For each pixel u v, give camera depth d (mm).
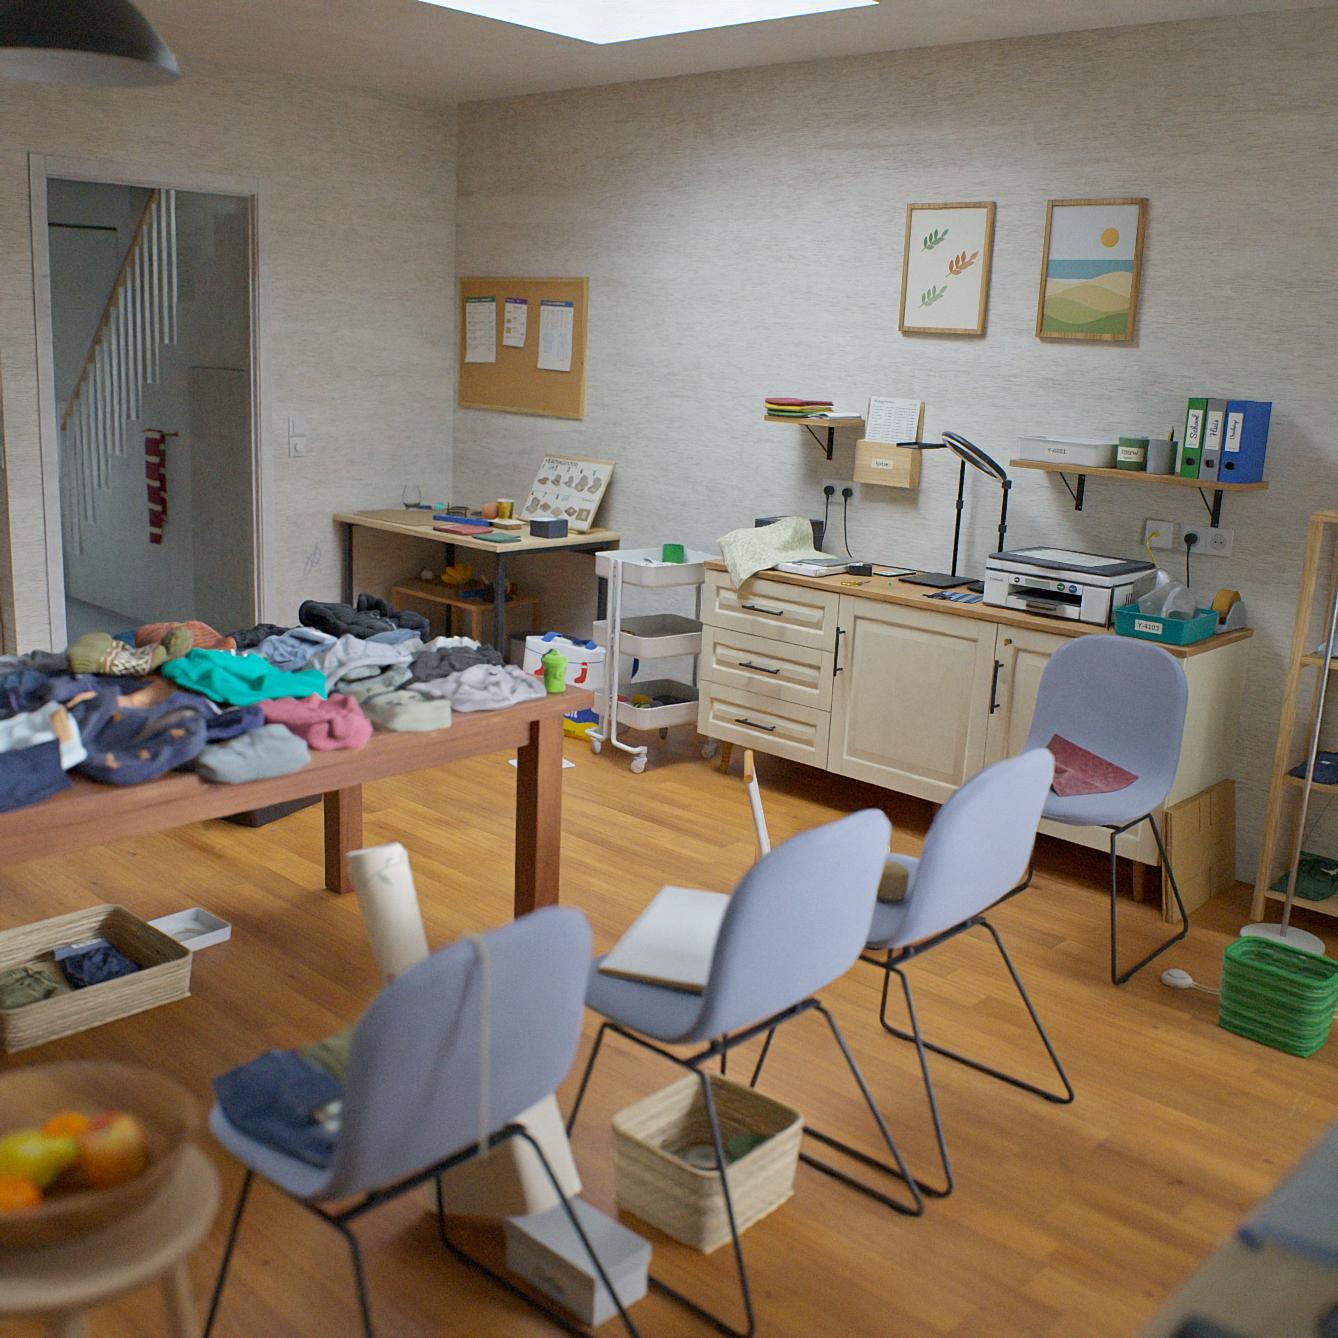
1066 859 4547
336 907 3926
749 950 2254
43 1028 3088
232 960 3568
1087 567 4238
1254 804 4359
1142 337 4393
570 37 4882
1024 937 3926
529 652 5726
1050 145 4507
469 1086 1881
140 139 5386
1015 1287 2437
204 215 8044
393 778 5068
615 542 6126
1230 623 4215
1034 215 4582
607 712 5321
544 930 1872
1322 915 4160
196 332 6694
